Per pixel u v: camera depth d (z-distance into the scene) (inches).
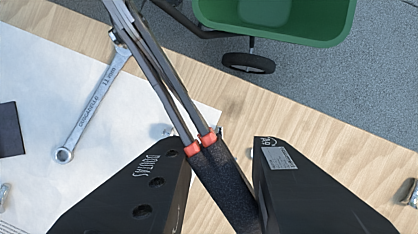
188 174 4.81
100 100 10.13
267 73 39.29
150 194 3.33
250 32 21.58
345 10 21.38
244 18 30.26
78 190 10.49
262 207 3.78
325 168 10.04
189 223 10.36
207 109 10.13
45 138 10.47
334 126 9.96
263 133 10.09
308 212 2.98
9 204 10.65
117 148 10.35
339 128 9.95
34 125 10.47
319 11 24.69
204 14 22.11
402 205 9.96
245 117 10.09
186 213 10.34
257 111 10.06
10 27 10.35
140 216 2.91
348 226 2.77
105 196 3.30
